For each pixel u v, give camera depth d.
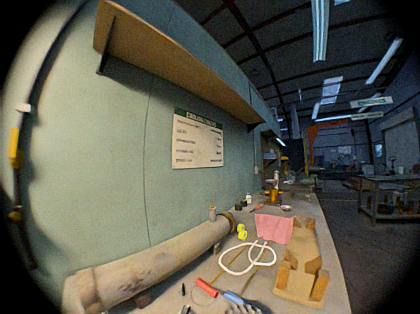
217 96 0.745
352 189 3.171
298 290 0.195
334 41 2.507
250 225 0.643
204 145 0.746
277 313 0.154
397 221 0.896
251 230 0.587
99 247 0.262
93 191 0.287
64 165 0.223
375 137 4.555
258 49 3.011
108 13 0.171
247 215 0.788
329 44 2.702
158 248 0.272
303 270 0.258
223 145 0.925
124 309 0.139
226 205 0.904
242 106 0.892
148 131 0.470
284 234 0.504
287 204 0.920
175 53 0.384
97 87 0.299
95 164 0.302
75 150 0.252
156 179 0.486
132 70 0.400
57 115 0.205
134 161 0.416
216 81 0.588
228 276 0.295
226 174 0.932
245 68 4.639
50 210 0.172
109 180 0.335
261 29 2.598
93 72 0.279
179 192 0.577
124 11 0.184
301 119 8.420
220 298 0.216
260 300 0.199
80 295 0.083
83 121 0.272
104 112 0.327
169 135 0.556
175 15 0.562
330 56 3.162
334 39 2.426
